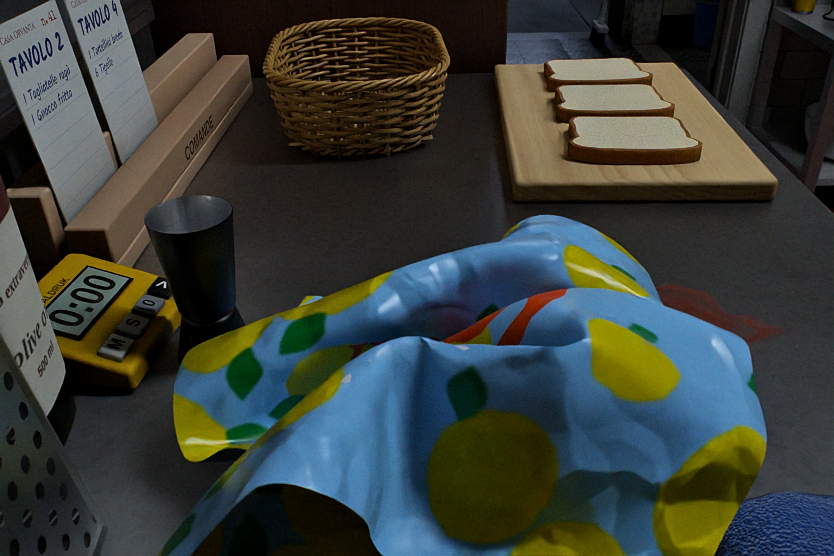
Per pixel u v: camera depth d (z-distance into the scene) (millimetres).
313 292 462
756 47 2638
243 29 857
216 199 382
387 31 853
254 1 841
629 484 276
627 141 578
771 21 2570
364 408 245
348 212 553
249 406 331
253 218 548
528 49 4225
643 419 267
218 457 308
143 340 397
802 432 351
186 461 343
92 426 364
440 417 272
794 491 321
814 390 375
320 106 606
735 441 285
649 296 340
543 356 253
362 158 638
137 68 581
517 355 255
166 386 389
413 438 273
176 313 424
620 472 273
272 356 325
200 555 277
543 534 278
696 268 476
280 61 712
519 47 4264
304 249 508
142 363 387
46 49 458
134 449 350
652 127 602
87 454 348
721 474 284
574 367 253
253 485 216
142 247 506
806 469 331
